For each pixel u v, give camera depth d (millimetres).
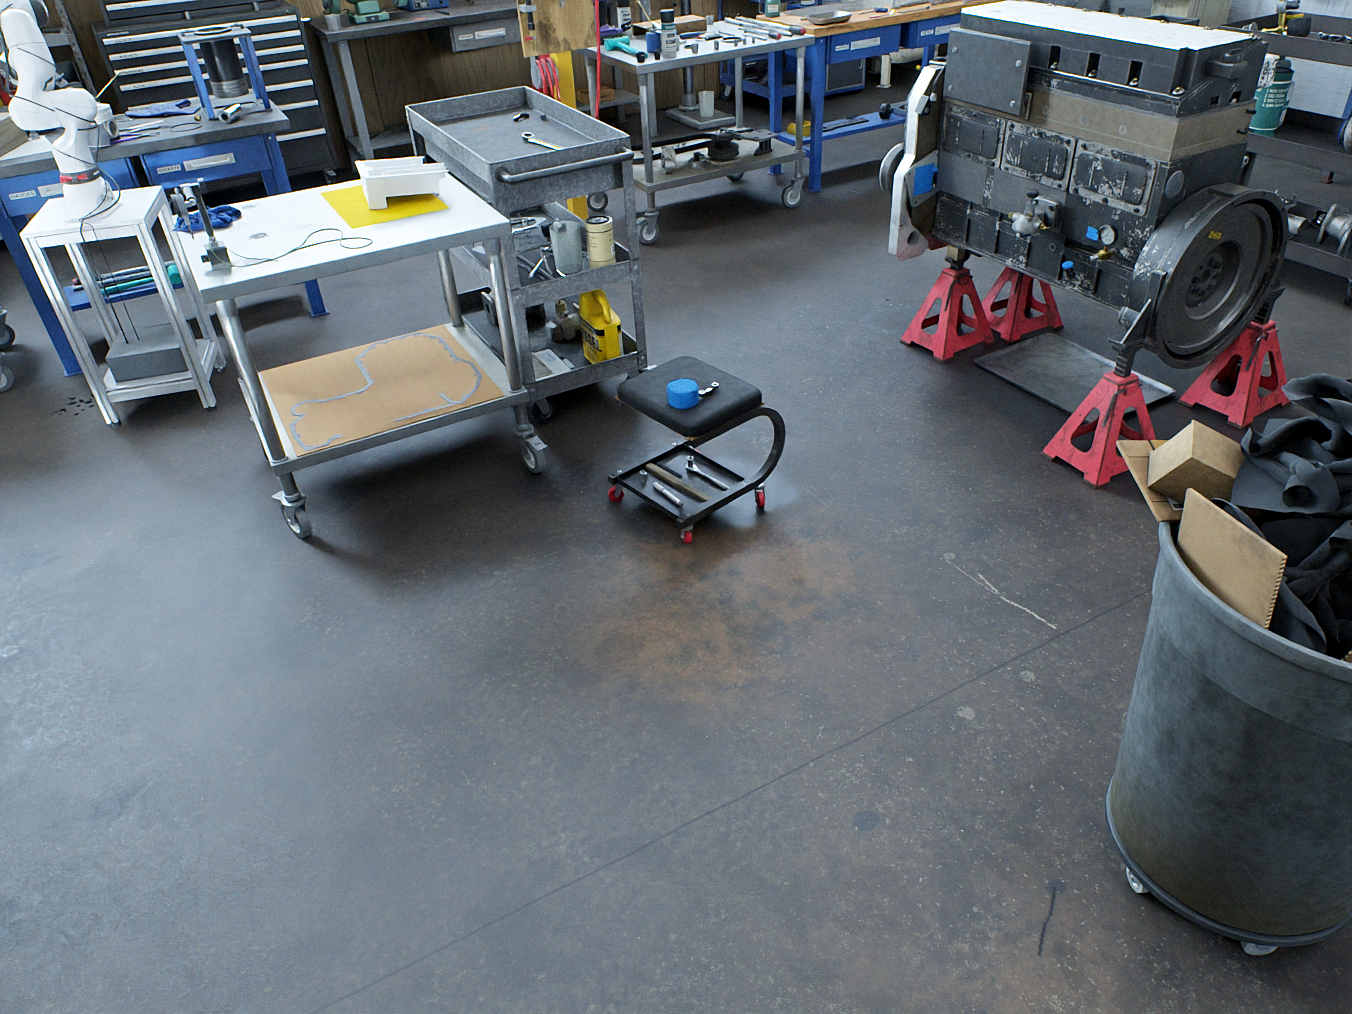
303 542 3015
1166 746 1656
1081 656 2453
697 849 2051
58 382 4010
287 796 2219
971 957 1831
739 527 2966
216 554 2987
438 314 4380
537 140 3317
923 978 1803
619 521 3022
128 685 2539
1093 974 1793
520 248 3659
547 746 2300
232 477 3344
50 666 2613
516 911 1955
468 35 5719
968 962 1823
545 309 4038
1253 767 1509
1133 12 6690
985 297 3954
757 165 5040
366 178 2865
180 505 3218
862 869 1993
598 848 2065
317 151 5761
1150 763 1718
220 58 3936
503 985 1832
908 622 2586
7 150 3693
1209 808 1617
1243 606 1434
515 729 2349
